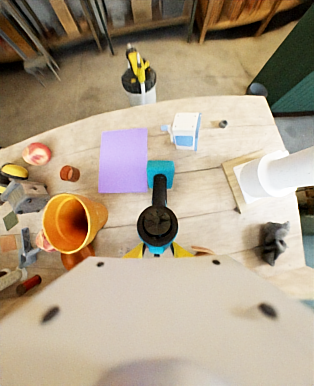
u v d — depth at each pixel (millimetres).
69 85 1414
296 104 992
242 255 304
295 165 166
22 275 316
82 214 318
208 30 1410
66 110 1364
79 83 1405
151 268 72
